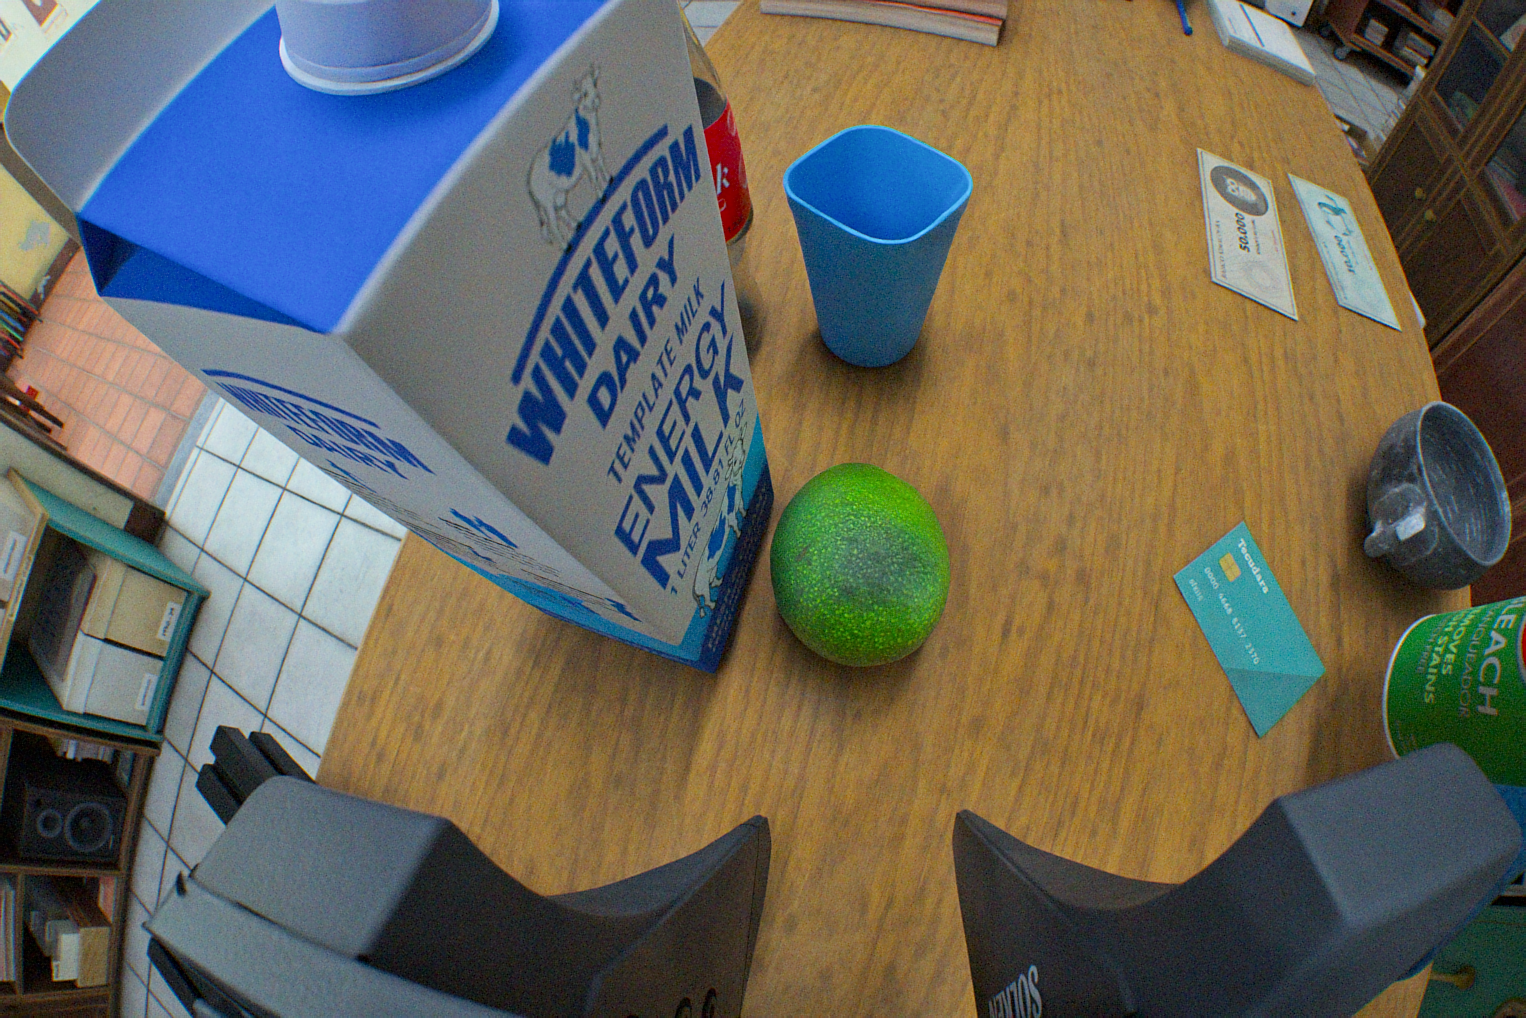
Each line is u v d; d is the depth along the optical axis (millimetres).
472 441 75
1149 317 304
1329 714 213
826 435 294
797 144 379
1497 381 774
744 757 244
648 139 93
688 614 194
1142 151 360
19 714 763
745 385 190
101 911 947
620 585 135
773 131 387
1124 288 313
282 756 247
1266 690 223
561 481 100
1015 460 280
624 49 77
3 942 533
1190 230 328
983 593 259
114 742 1042
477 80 60
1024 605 255
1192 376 288
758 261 340
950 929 208
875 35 434
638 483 131
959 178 226
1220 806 209
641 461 130
